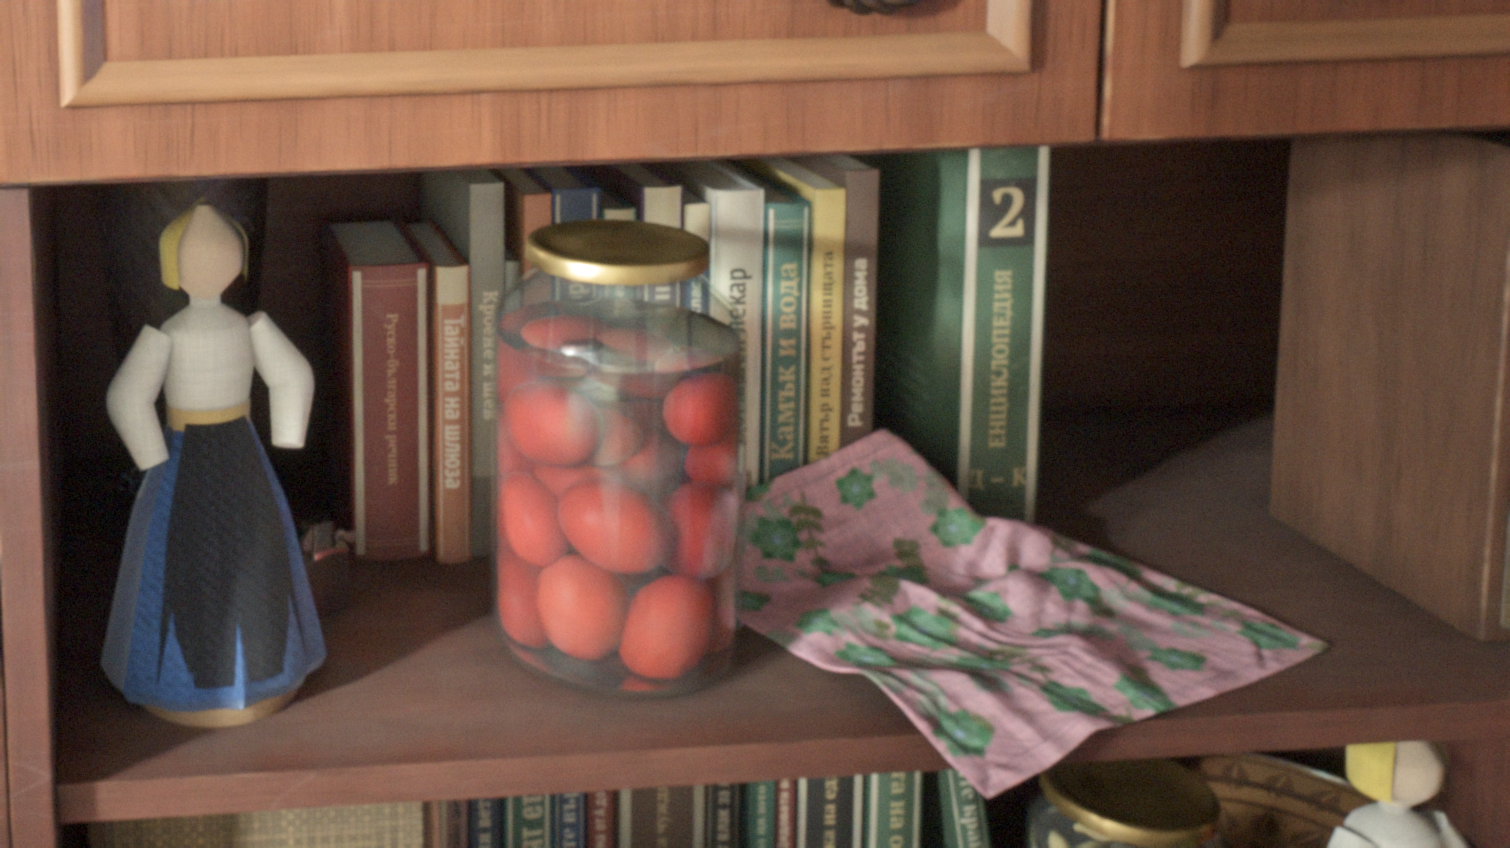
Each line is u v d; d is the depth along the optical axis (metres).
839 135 0.671
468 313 0.901
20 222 0.675
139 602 0.767
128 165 0.655
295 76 0.649
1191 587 0.864
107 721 0.768
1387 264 0.855
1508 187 0.780
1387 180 0.853
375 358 0.907
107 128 0.652
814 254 0.907
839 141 0.671
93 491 1.021
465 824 0.942
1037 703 0.751
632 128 0.665
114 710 0.777
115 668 0.778
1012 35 0.664
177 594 0.759
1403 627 0.822
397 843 0.779
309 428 1.080
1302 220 0.914
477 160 0.663
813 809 0.951
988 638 0.818
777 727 0.750
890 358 1.003
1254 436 1.060
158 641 0.763
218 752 0.741
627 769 0.734
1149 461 1.026
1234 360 1.113
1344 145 0.881
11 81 0.648
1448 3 0.679
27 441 0.687
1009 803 1.135
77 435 1.071
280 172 0.679
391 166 0.661
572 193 0.895
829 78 0.663
